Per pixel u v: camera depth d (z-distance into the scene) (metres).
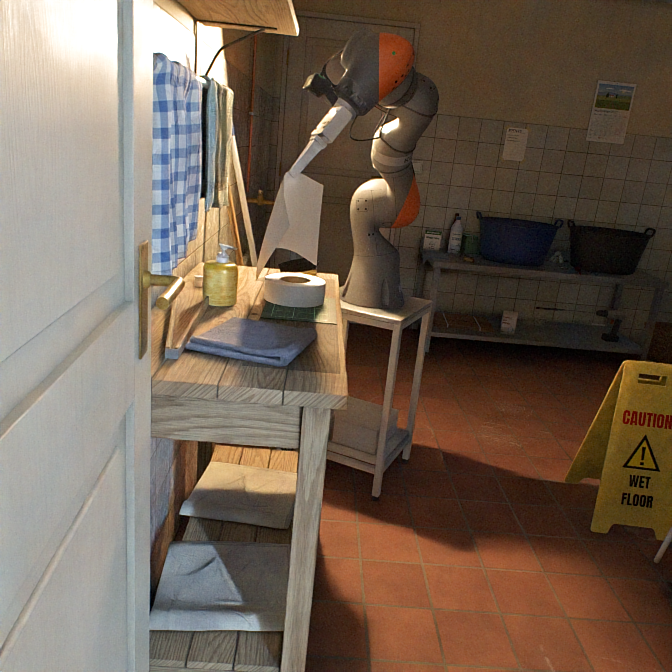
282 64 3.999
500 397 3.420
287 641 1.216
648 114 4.123
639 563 2.092
